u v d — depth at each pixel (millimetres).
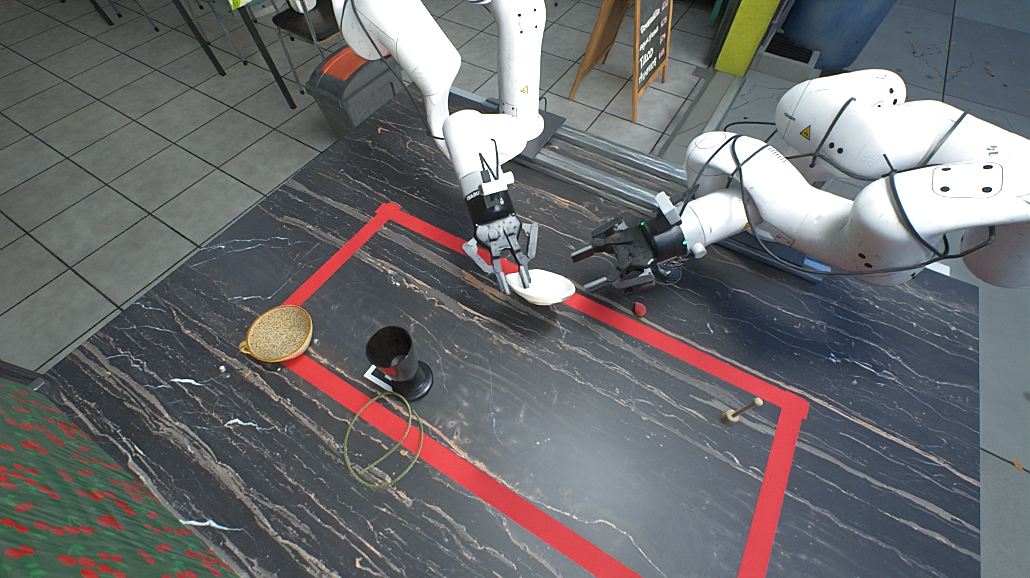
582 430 676
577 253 674
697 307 800
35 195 2134
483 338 765
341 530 601
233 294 817
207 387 716
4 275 1866
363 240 890
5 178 2202
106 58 2831
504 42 811
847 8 2438
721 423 681
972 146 483
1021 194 380
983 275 469
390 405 698
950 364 736
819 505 617
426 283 830
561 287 695
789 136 629
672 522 605
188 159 2280
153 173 2221
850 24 2495
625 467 646
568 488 630
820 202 531
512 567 576
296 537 596
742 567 576
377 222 917
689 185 677
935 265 856
